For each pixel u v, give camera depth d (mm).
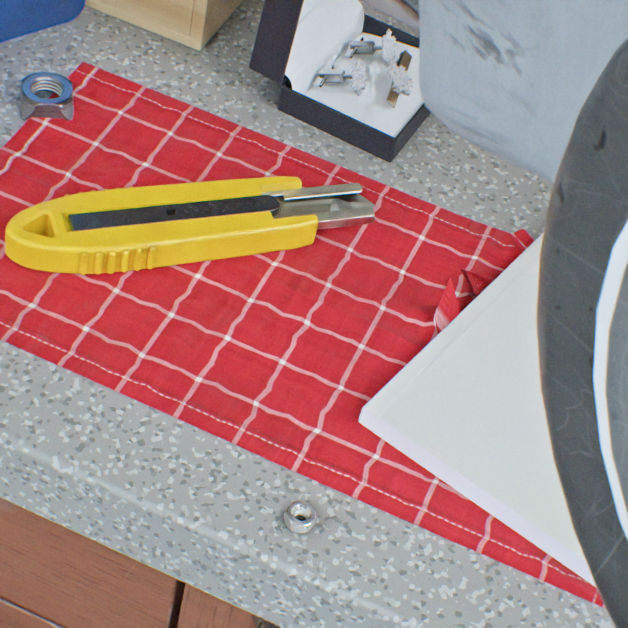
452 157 738
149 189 659
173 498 571
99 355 612
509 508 583
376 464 598
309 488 586
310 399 615
